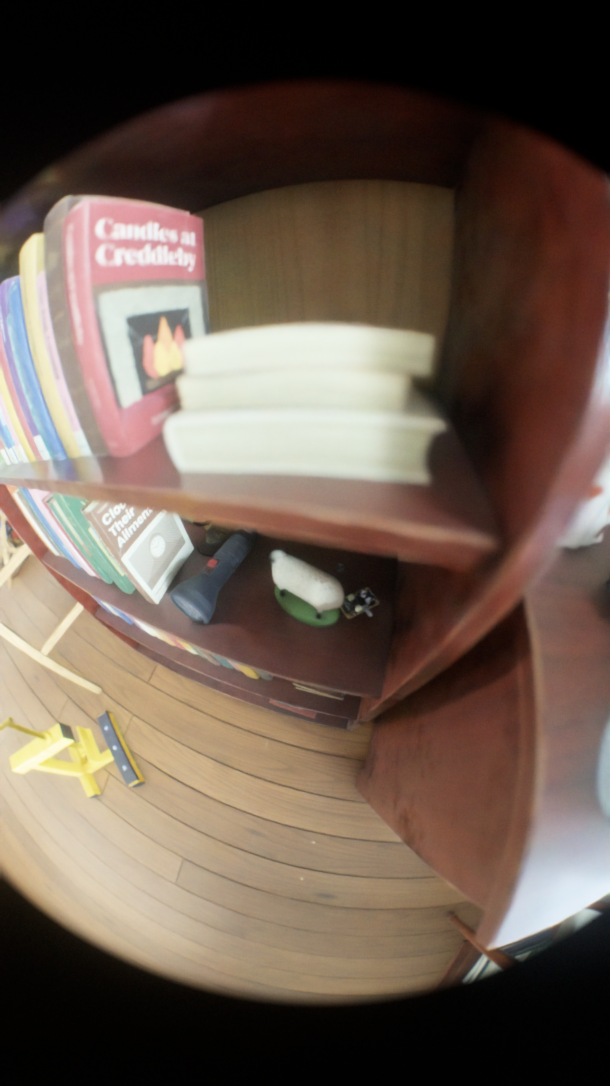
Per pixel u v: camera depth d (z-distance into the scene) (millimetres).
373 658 326
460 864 76
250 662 321
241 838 451
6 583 1049
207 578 357
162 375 157
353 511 103
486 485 116
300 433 112
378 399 101
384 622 364
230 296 220
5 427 169
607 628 121
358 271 181
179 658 573
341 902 269
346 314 222
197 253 120
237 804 544
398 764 336
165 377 161
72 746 398
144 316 115
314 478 120
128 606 369
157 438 168
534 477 72
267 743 712
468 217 75
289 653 332
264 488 114
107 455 158
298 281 200
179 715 749
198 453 125
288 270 191
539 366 61
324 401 107
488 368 110
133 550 314
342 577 421
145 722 705
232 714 777
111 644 910
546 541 72
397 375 92
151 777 555
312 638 348
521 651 137
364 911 230
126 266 75
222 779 603
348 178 86
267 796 576
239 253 175
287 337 88
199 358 93
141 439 159
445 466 131
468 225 81
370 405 104
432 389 261
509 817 75
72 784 409
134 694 774
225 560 387
